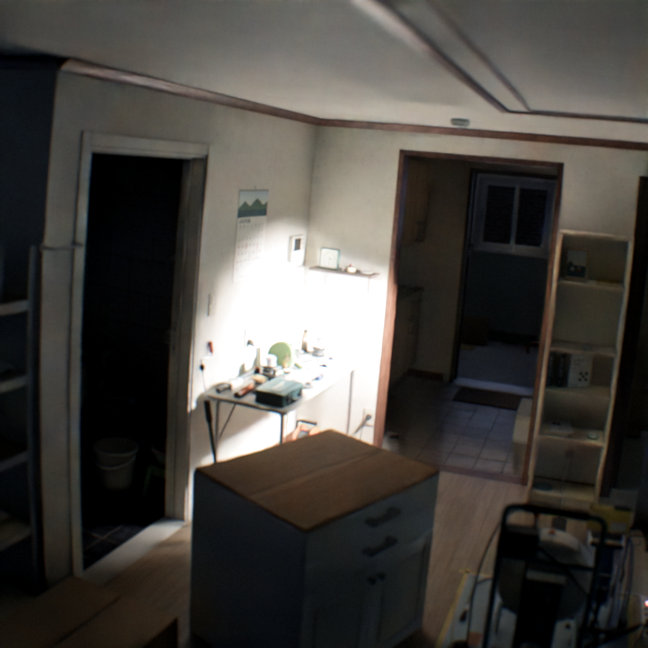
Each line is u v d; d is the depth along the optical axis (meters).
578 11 1.205
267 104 3.975
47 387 2.501
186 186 3.523
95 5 1.481
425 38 1.605
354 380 4.765
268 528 2.309
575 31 1.368
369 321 4.741
